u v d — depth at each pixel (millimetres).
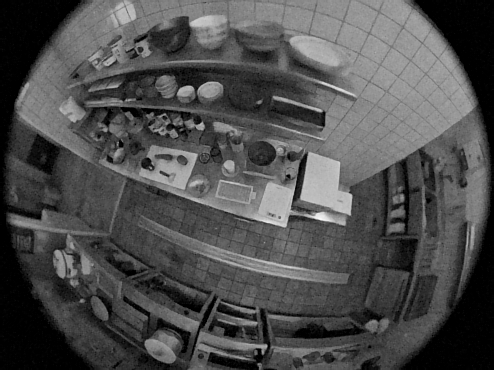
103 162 1125
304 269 1633
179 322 835
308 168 1067
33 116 373
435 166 1162
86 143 1124
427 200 1203
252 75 675
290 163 1000
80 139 1026
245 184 1057
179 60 404
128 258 1488
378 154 871
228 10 362
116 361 329
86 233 1254
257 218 994
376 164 978
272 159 1039
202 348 671
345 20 277
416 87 333
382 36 254
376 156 897
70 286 699
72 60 488
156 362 548
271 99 612
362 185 1922
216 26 312
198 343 744
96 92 795
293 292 1550
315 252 1690
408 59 261
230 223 1807
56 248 753
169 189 1049
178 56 413
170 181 1042
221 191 992
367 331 835
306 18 331
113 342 501
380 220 1765
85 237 1193
